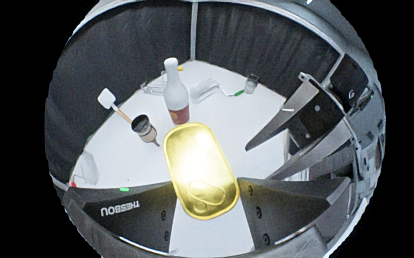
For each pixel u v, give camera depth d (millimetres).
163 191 58
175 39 543
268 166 379
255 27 433
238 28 479
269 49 508
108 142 327
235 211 275
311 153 62
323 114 65
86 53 119
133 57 370
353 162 382
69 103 130
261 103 591
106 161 280
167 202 60
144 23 280
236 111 521
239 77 733
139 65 438
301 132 99
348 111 82
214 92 578
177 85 256
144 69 493
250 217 55
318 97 66
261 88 694
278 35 397
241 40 545
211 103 529
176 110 308
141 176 294
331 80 79
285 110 82
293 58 456
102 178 236
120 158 307
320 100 65
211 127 449
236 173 353
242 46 582
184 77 646
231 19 438
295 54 427
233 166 367
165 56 587
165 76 641
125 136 363
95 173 214
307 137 91
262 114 538
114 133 358
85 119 251
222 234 224
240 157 390
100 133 338
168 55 603
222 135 434
